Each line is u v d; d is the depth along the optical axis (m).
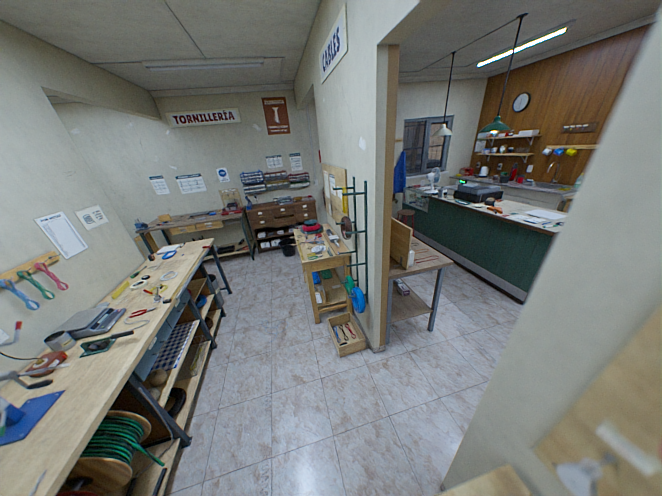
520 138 3.840
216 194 3.935
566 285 0.457
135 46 1.880
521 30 2.397
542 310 0.513
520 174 3.956
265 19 1.693
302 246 2.310
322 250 2.162
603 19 2.342
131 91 2.656
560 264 0.460
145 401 1.230
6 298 1.154
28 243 1.300
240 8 1.533
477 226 2.692
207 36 1.845
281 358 2.067
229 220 4.199
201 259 2.215
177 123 3.339
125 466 0.997
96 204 1.830
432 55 2.877
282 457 1.403
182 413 1.584
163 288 1.761
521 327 0.572
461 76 4.023
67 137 1.690
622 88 2.654
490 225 2.517
